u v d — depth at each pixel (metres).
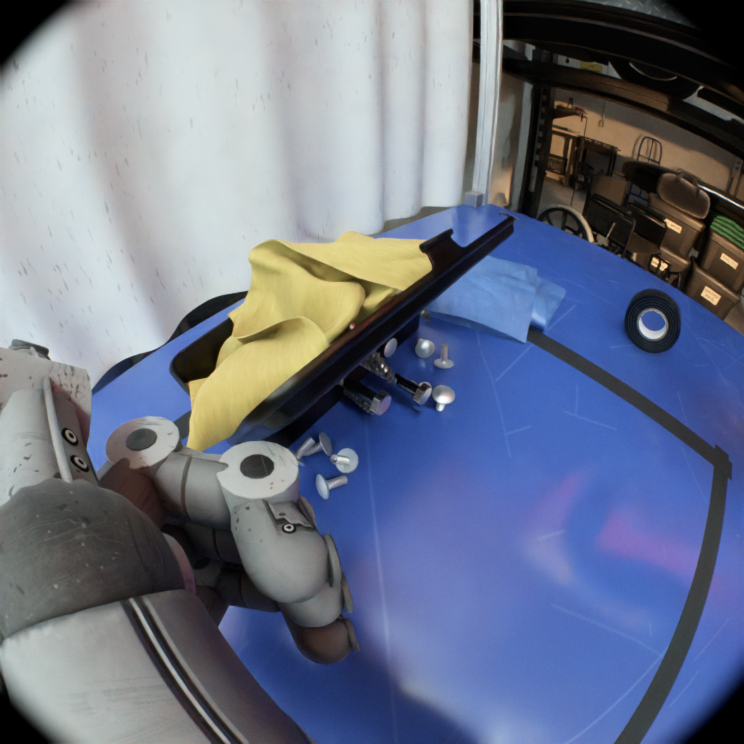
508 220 0.169
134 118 0.176
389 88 0.337
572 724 0.081
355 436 0.224
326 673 0.121
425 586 0.154
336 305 0.180
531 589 0.145
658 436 0.203
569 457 0.201
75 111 0.119
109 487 0.068
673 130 2.186
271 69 0.213
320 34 0.225
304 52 0.230
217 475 0.084
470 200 0.548
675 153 2.384
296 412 0.091
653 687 0.079
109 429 0.229
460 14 0.281
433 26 0.298
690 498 0.160
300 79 0.251
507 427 0.223
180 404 0.248
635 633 0.109
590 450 0.203
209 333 0.229
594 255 0.430
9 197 0.121
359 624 0.141
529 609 0.137
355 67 0.273
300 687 0.115
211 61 0.176
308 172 0.339
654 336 0.259
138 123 0.182
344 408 0.241
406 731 0.096
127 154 0.190
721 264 1.279
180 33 0.140
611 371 0.255
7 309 0.164
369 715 0.104
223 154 0.248
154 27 0.124
